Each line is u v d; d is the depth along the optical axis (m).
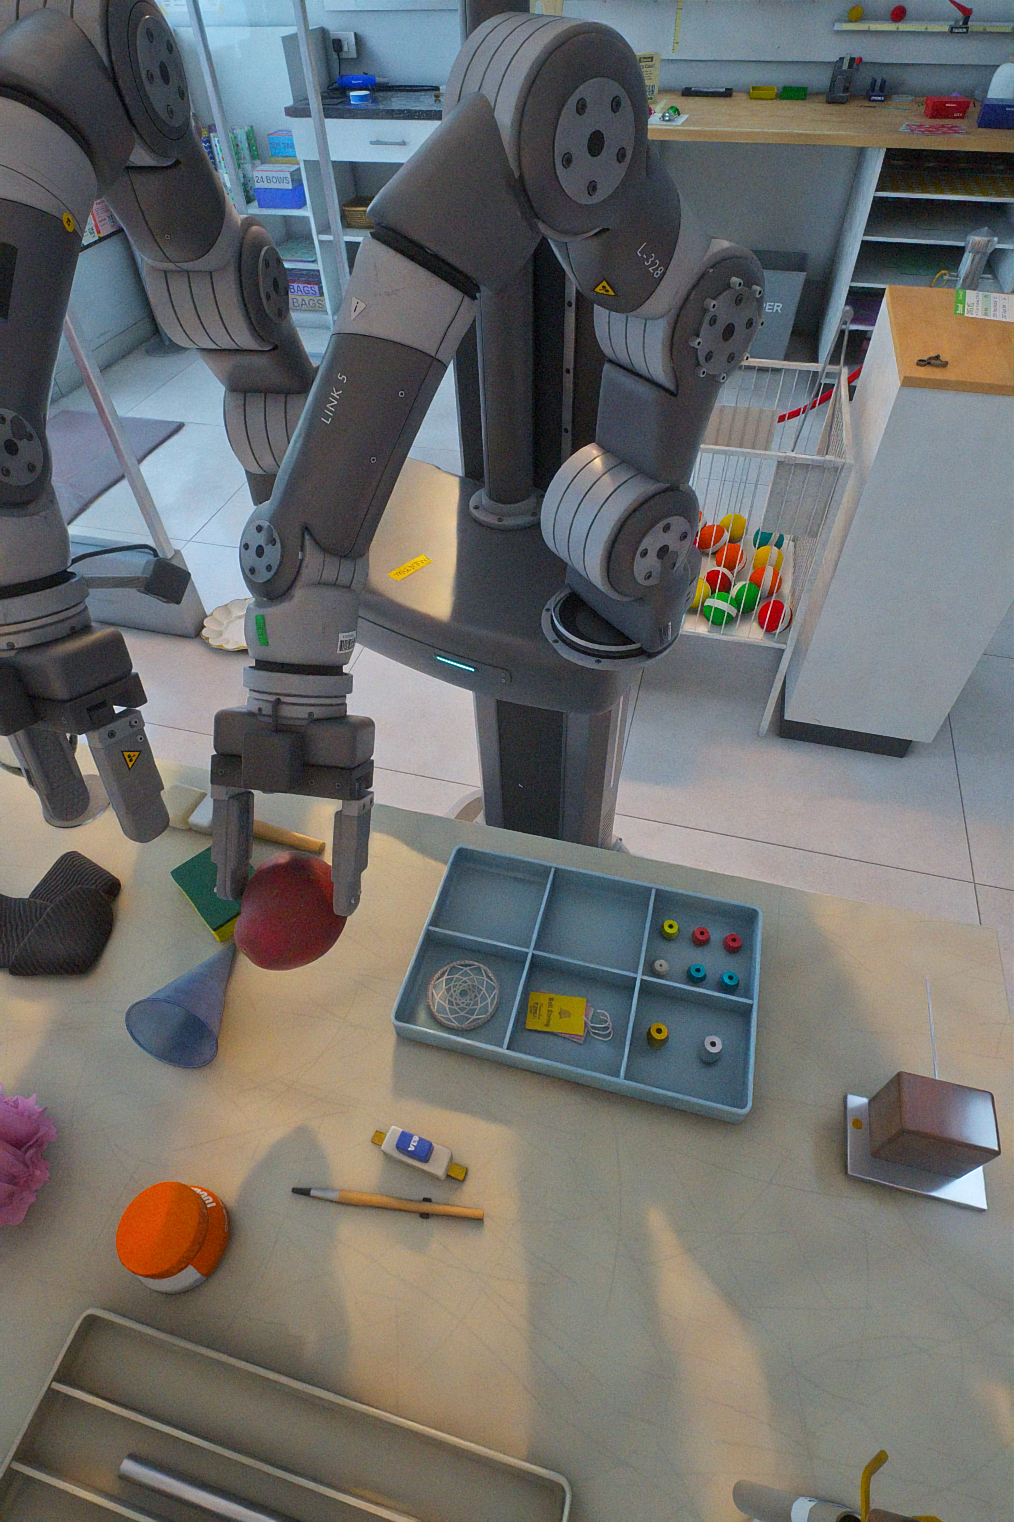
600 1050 0.583
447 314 0.406
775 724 1.971
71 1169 0.537
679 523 0.596
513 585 0.755
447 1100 0.564
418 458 2.942
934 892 1.634
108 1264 0.499
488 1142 0.544
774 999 0.610
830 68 2.983
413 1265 0.496
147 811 0.476
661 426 0.547
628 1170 0.530
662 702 2.033
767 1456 0.431
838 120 2.677
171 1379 0.457
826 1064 0.575
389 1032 0.599
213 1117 0.559
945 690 1.702
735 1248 0.498
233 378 0.699
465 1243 0.503
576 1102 0.561
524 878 0.686
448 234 0.382
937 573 1.505
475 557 0.789
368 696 2.072
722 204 3.348
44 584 0.418
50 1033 0.603
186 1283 0.476
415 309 0.399
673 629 0.671
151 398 3.358
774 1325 0.471
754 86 3.047
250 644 0.475
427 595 0.747
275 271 0.615
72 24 0.418
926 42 2.847
